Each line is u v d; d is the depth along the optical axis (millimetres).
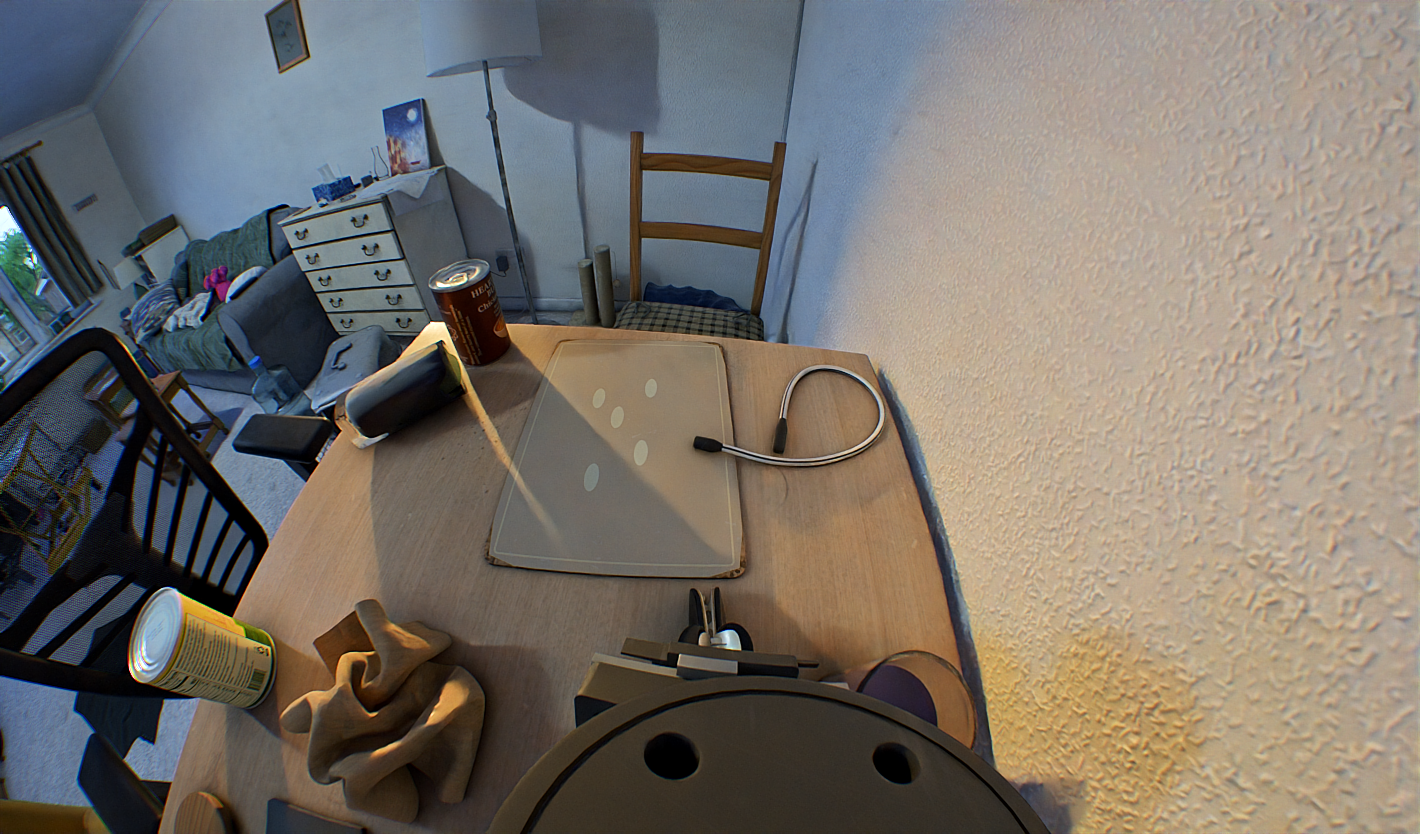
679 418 383
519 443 352
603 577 271
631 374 427
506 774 167
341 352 1156
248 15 557
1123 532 126
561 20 909
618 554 281
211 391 1373
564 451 348
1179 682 66
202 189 1141
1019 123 194
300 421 430
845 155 611
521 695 205
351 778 102
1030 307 216
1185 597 79
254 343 1085
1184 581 82
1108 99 108
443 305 366
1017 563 208
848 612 255
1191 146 67
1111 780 75
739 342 484
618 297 1803
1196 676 59
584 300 1653
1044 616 170
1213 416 79
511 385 414
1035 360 212
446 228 1419
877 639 239
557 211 1486
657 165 834
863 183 537
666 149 1273
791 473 345
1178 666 70
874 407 412
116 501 192
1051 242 188
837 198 668
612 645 236
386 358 1258
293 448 395
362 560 254
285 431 414
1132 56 79
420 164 1239
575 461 341
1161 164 89
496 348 434
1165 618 86
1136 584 110
